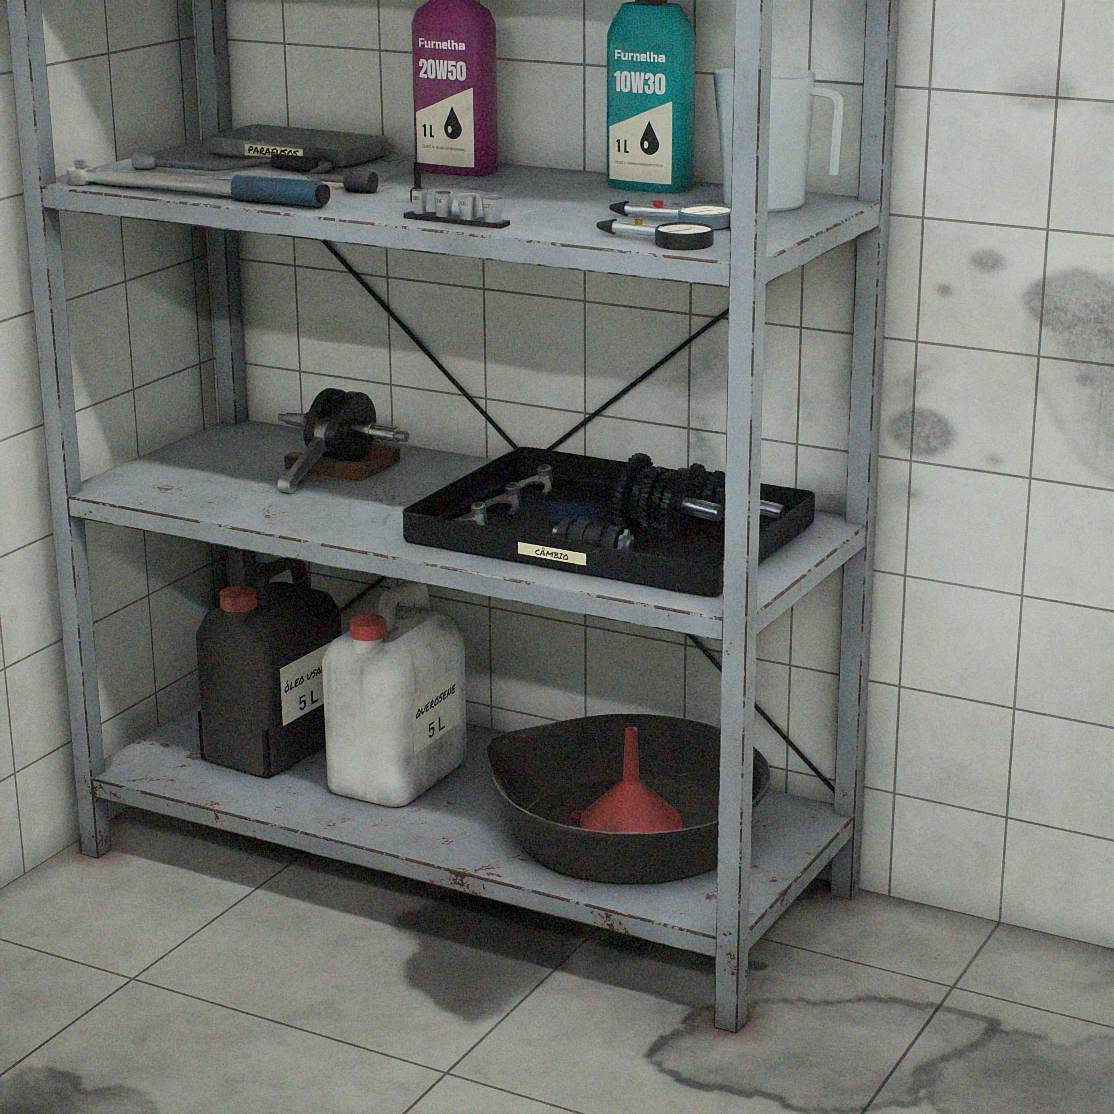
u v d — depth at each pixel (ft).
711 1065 8.612
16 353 9.475
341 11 9.768
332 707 9.739
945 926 9.595
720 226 8.297
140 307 10.151
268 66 10.032
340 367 10.353
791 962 9.323
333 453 9.838
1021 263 8.686
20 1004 9.050
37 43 9.001
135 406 10.232
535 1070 8.586
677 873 9.126
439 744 9.942
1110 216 8.468
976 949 9.414
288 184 8.694
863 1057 8.659
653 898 9.021
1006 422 8.914
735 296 7.839
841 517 9.314
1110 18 8.245
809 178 8.988
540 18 9.329
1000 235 8.691
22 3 8.908
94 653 9.939
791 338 9.240
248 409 10.681
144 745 10.396
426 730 9.816
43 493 9.770
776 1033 8.820
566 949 9.430
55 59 9.399
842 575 9.465
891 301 8.985
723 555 8.859
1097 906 9.381
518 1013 8.965
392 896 9.863
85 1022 8.921
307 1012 8.981
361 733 9.708
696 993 9.099
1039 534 8.994
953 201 8.737
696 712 10.019
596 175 9.321
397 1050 8.721
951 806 9.560
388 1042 8.774
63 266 9.649
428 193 8.983
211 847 10.302
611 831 9.389
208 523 9.295
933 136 8.695
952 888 9.681
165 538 10.587
